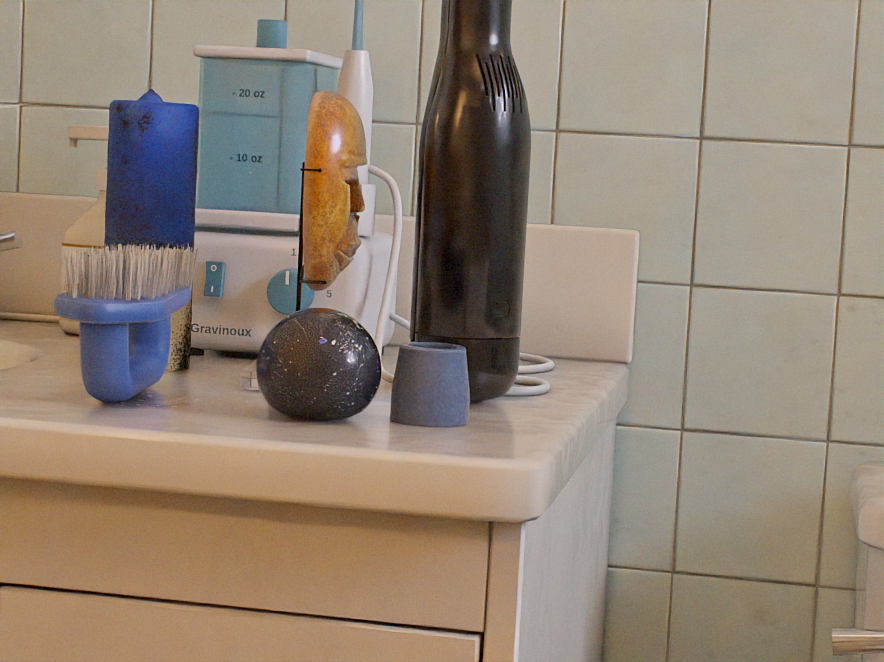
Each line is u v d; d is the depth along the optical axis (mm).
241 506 943
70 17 1461
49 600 967
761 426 1382
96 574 961
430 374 998
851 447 1370
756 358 1378
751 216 1371
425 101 1411
